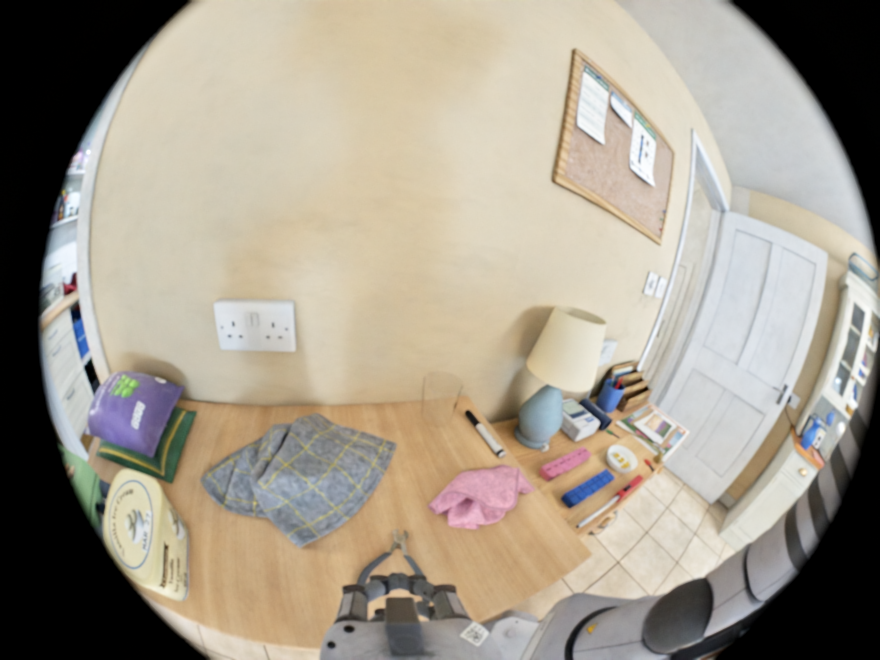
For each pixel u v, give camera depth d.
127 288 0.191
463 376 0.592
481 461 0.427
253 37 0.131
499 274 0.523
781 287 0.761
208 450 0.259
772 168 0.526
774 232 0.748
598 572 0.754
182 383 0.310
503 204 0.463
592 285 0.663
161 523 0.074
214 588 0.076
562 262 0.582
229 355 0.349
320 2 0.143
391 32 0.237
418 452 0.420
